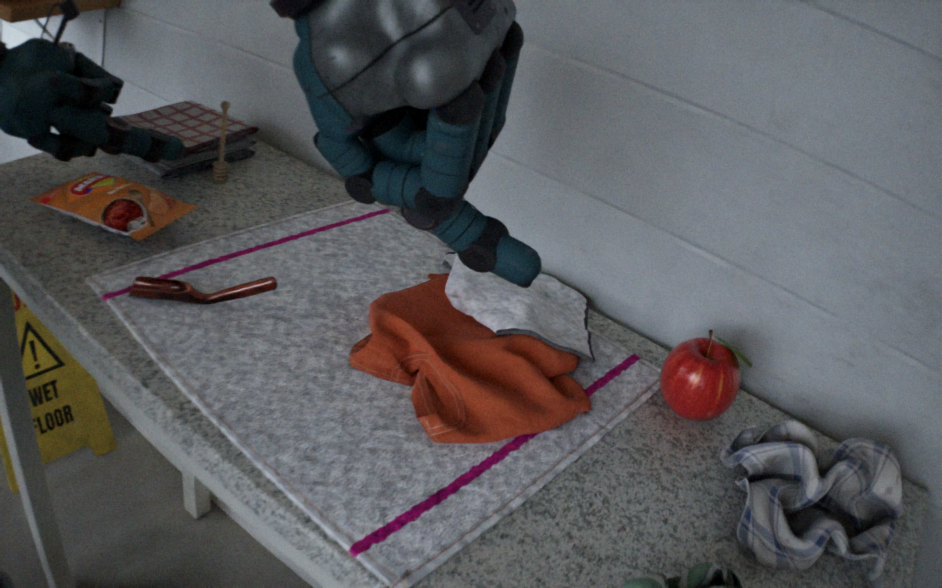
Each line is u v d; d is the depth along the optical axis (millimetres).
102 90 791
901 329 678
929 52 578
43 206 815
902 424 704
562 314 810
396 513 543
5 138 1775
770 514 582
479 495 576
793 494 613
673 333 838
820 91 656
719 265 780
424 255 886
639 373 765
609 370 759
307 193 976
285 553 617
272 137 1118
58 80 745
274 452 569
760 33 672
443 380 672
